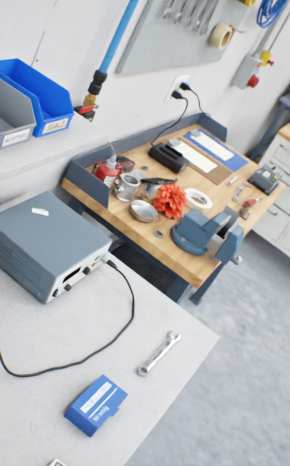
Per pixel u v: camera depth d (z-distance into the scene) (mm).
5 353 1118
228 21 2138
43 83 1058
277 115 4683
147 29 1573
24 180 1599
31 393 1065
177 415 2333
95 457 1005
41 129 980
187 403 2417
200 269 1699
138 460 2051
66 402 1086
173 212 1877
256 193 2373
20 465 919
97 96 1649
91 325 1301
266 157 3494
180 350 1364
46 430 1009
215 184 2253
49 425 1021
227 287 3318
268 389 2722
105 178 1785
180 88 2212
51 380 1115
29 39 1152
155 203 1878
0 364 1088
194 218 1733
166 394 1223
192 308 3003
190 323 1467
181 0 1627
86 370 1181
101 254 1419
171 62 1920
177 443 2203
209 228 1697
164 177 2097
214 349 2803
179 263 1677
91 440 1035
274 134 6046
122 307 1402
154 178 1980
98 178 1795
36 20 1124
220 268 2892
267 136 4805
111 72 1618
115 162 1793
